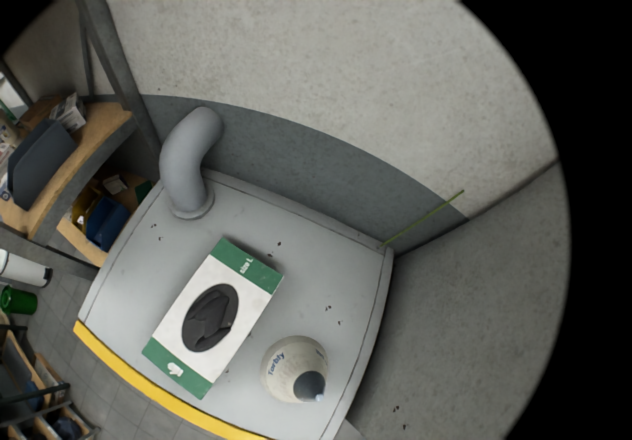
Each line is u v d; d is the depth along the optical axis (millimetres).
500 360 81
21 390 667
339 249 373
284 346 286
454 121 125
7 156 217
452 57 73
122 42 177
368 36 106
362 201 328
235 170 422
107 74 212
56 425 629
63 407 816
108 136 279
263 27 138
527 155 75
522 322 72
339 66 151
